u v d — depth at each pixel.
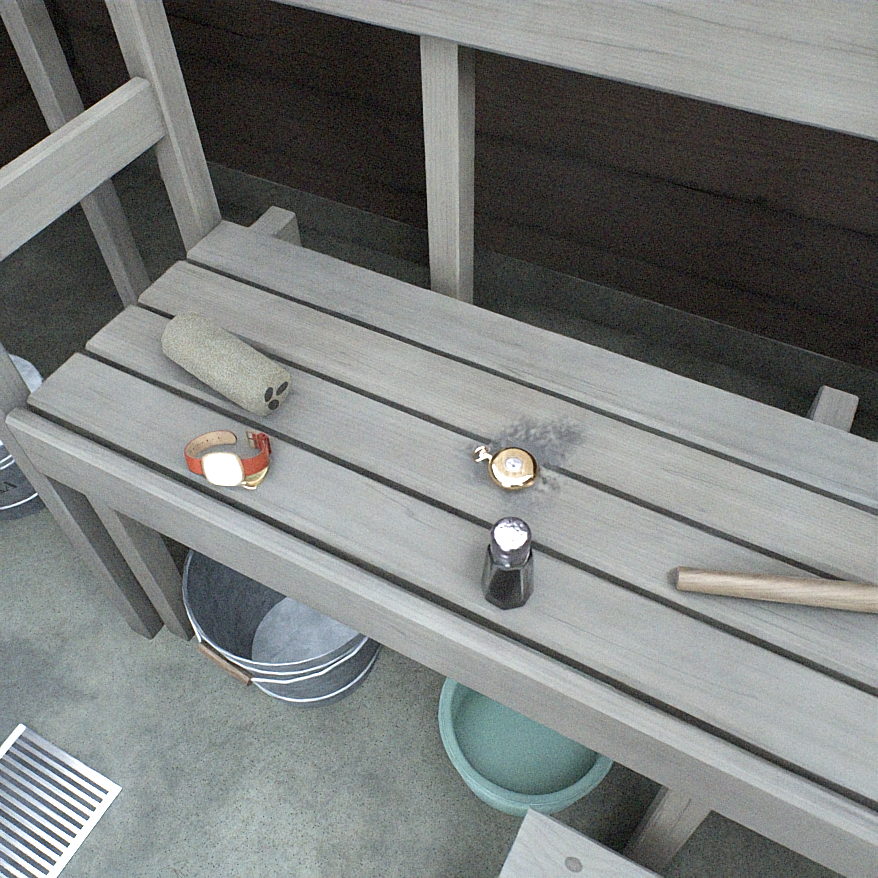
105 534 1.136
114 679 1.298
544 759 1.201
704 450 0.865
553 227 1.649
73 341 1.775
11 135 1.889
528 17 0.721
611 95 1.393
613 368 0.926
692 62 0.681
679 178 1.443
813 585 0.718
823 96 0.651
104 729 1.249
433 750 1.217
